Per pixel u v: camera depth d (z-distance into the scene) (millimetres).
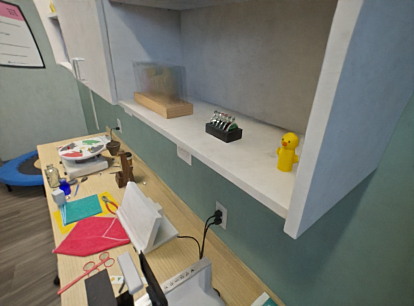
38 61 2785
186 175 1140
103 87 830
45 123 3055
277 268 764
